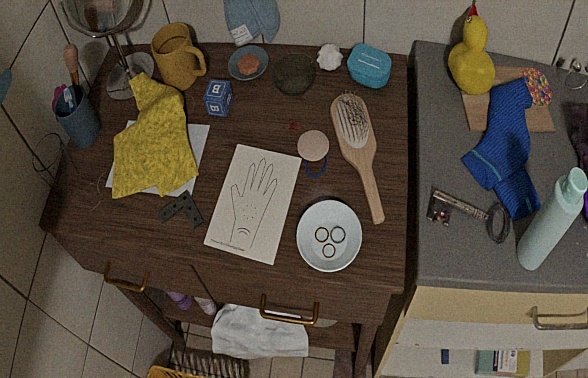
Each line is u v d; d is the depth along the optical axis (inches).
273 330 45.62
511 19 26.50
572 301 23.04
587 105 26.00
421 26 29.08
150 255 25.85
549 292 21.17
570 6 23.94
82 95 28.94
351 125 27.13
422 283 22.20
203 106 30.20
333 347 44.44
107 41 34.47
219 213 26.00
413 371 46.03
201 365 52.70
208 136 28.92
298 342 44.92
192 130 29.25
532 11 25.42
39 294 27.20
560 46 26.83
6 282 23.38
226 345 46.92
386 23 29.56
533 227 19.45
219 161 27.91
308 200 26.11
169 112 28.23
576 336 33.67
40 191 27.21
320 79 30.45
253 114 29.46
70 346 31.22
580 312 24.38
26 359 25.10
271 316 26.64
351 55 29.76
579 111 23.47
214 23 32.07
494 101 25.81
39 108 26.28
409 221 29.98
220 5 30.63
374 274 23.66
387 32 30.16
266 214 25.73
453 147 25.14
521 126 24.87
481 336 35.30
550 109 26.00
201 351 53.57
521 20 26.29
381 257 24.08
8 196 23.53
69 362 30.92
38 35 24.96
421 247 22.44
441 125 25.94
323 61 30.01
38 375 26.42
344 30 30.77
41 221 26.94
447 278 21.52
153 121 28.15
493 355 44.24
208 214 26.19
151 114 28.25
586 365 42.62
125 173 27.79
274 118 29.15
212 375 52.03
